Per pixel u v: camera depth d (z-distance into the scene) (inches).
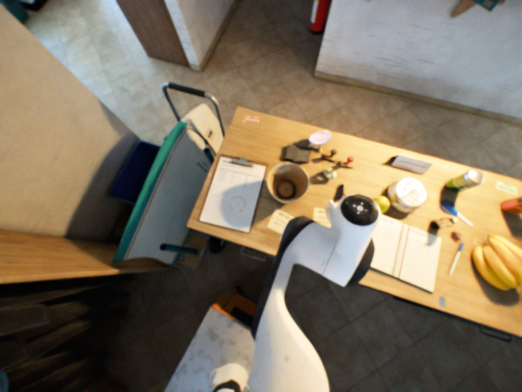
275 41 95.09
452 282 30.56
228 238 32.67
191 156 52.33
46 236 46.38
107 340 59.88
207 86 87.49
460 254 31.74
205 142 55.86
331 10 65.33
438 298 29.93
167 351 58.98
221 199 34.43
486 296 29.97
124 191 65.18
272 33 96.64
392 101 84.61
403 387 56.17
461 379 56.63
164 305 62.53
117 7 102.65
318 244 15.91
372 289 63.53
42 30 98.12
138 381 56.92
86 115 48.94
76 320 44.85
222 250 67.27
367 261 15.22
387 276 30.86
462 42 62.65
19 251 30.93
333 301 62.59
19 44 35.16
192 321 61.21
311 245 16.03
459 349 58.71
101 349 59.22
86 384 47.83
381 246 31.66
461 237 32.51
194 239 59.12
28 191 42.26
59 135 44.74
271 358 11.06
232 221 33.31
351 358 58.22
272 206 34.19
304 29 97.30
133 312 62.01
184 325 60.91
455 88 75.47
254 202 34.24
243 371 32.05
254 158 36.86
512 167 75.48
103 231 63.43
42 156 42.86
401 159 34.78
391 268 30.76
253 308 54.41
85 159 51.70
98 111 51.41
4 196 38.89
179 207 52.16
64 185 48.66
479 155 77.02
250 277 64.76
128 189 66.48
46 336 36.49
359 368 57.51
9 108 36.20
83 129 49.19
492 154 77.11
